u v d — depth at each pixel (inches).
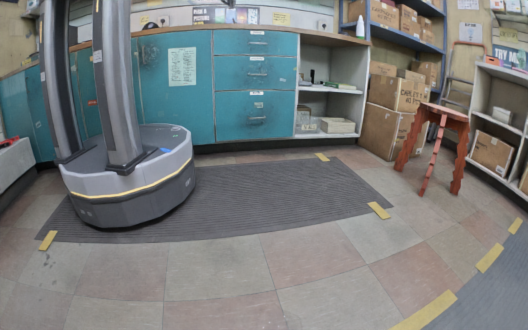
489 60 32.93
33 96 33.47
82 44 32.93
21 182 33.25
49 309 13.41
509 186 30.91
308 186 40.19
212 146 53.60
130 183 24.86
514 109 33.09
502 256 17.83
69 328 12.58
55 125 22.71
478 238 23.24
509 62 30.27
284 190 39.01
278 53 44.24
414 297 17.67
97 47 16.97
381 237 27.39
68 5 18.18
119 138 22.01
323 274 22.62
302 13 58.69
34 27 36.64
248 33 41.06
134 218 26.67
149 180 26.40
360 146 61.09
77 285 17.78
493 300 12.50
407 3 53.77
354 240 27.35
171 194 30.24
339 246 26.55
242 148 55.51
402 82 43.79
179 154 30.45
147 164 25.57
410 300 17.46
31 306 12.47
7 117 32.22
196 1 51.09
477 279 16.50
